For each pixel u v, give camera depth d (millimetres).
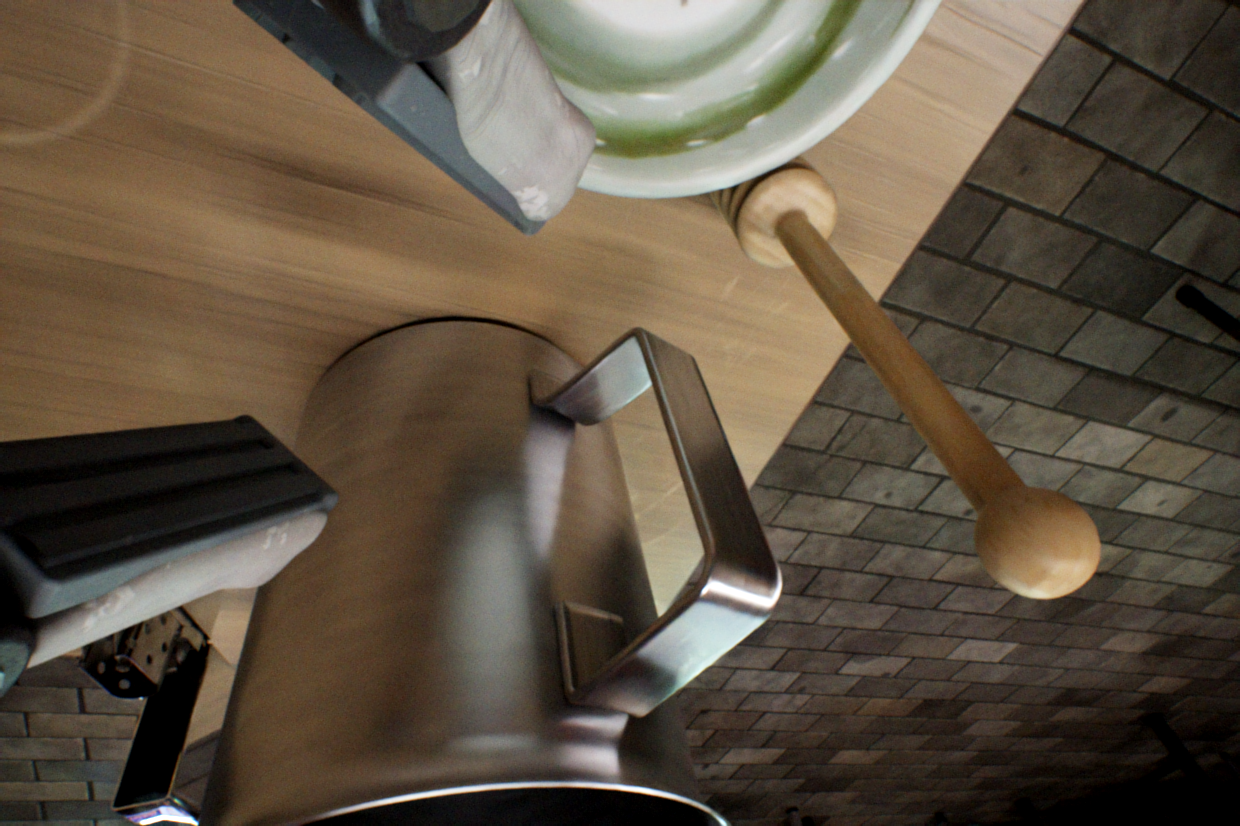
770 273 178
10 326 154
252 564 74
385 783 88
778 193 135
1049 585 77
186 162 139
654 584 255
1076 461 1521
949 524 1589
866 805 2702
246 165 141
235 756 104
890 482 1459
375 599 111
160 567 60
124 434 68
